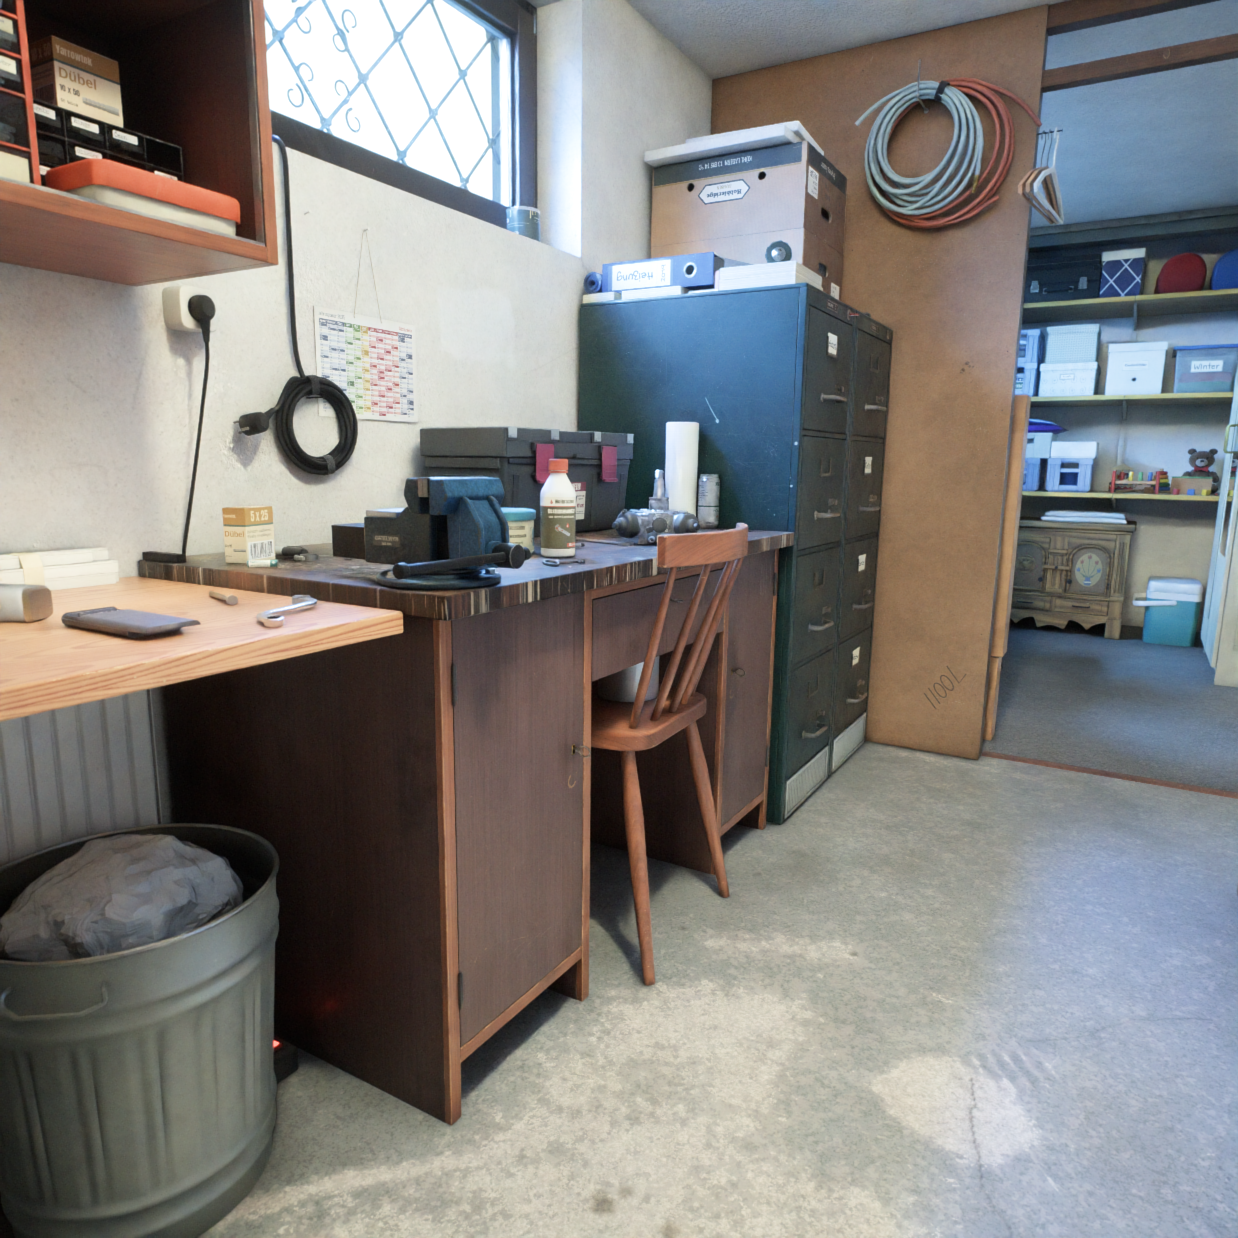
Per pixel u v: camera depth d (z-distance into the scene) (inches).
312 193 63.05
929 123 101.62
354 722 47.58
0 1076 37.35
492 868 49.28
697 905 72.96
